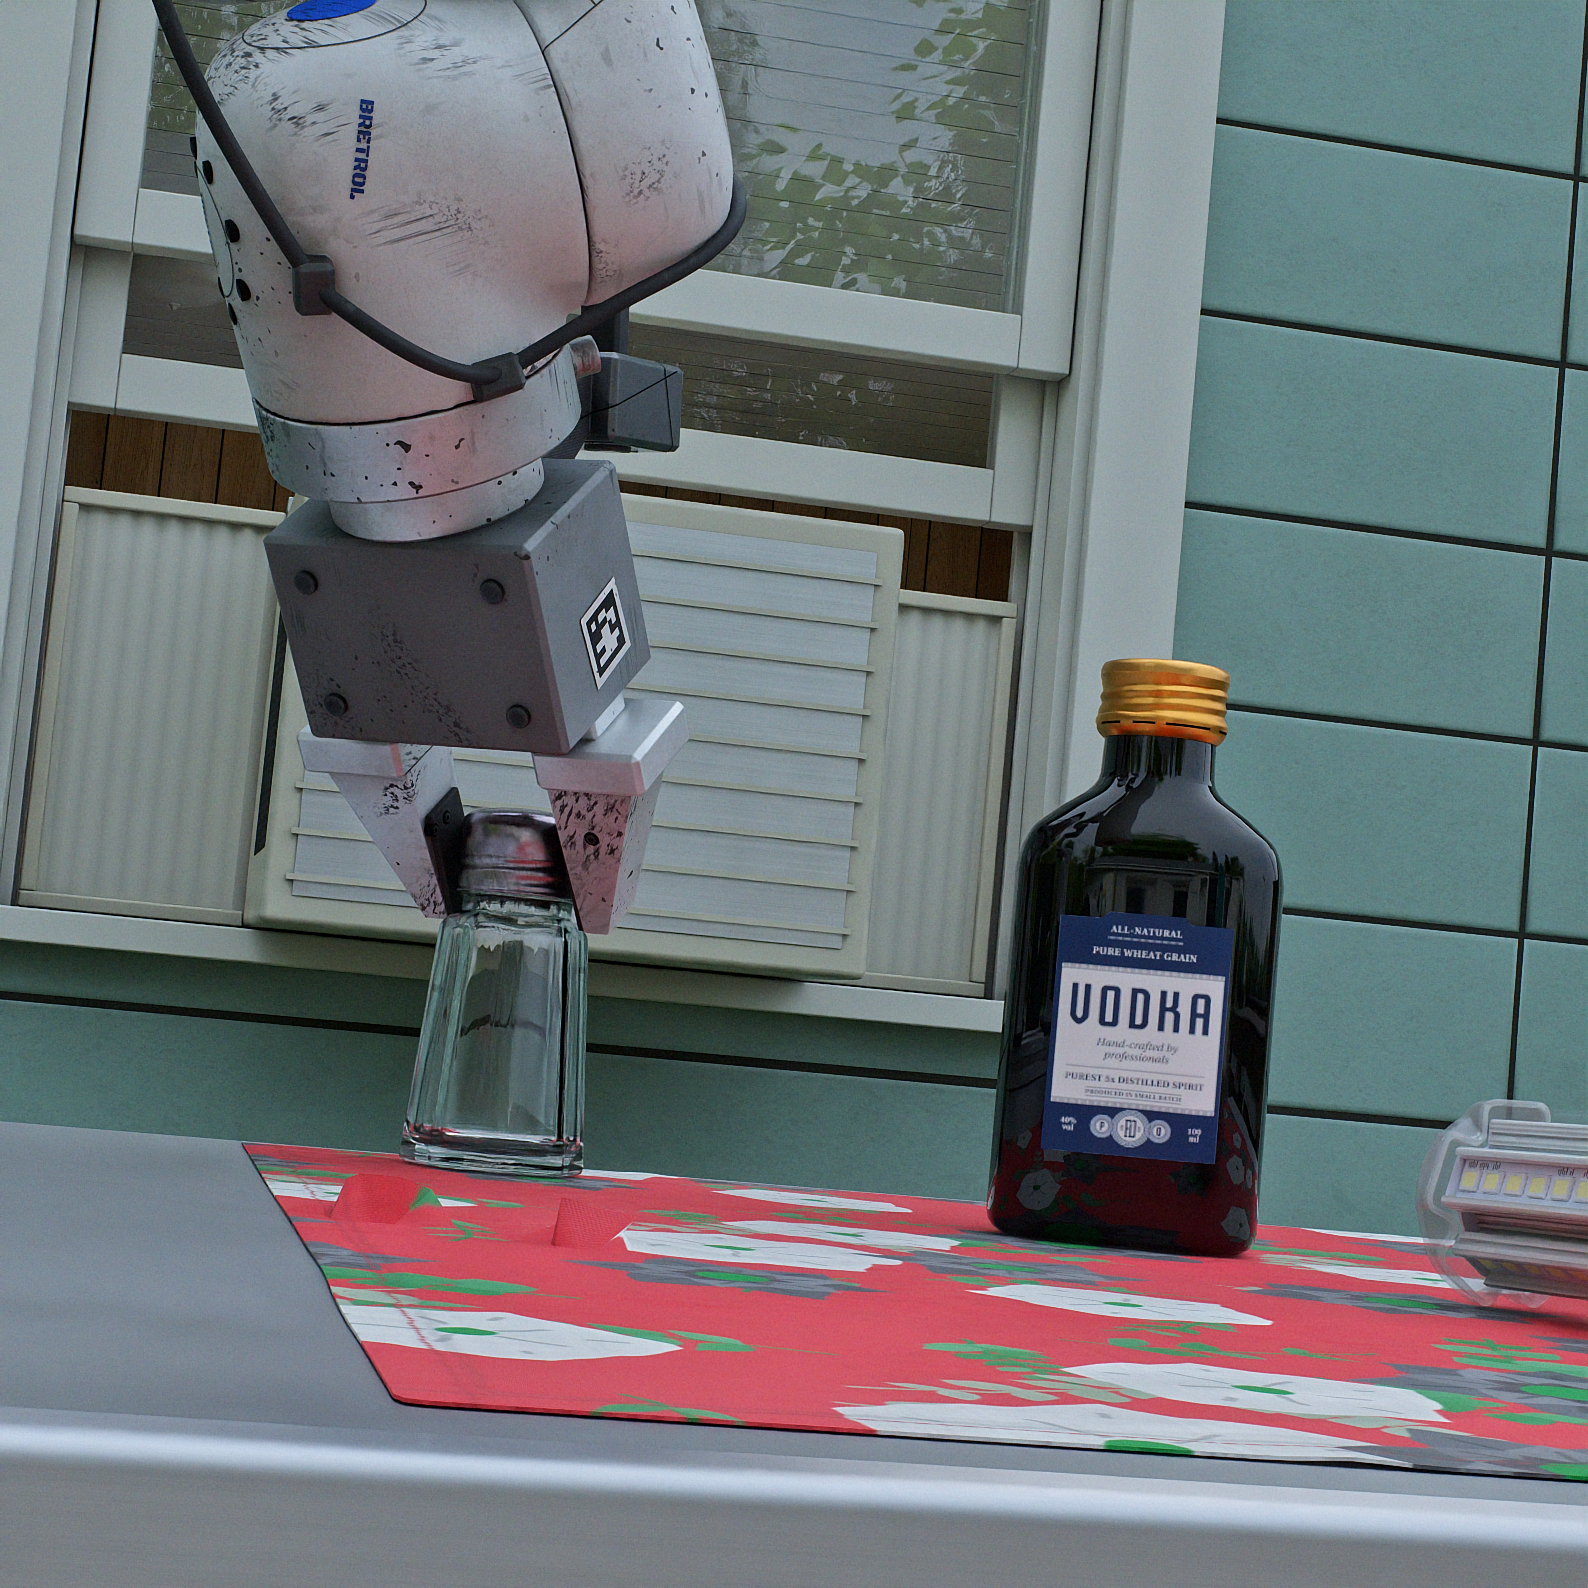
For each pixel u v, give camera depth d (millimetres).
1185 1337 493
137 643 2238
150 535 2245
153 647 2243
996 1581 318
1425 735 2373
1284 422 2364
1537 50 2430
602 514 747
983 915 2356
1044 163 2357
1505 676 2391
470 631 730
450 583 725
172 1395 322
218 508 2250
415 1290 452
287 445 710
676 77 692
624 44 686
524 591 718
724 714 2039
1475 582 2390
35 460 2160
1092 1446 346
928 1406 367
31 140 2157
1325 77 2389
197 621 2252
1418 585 2380
